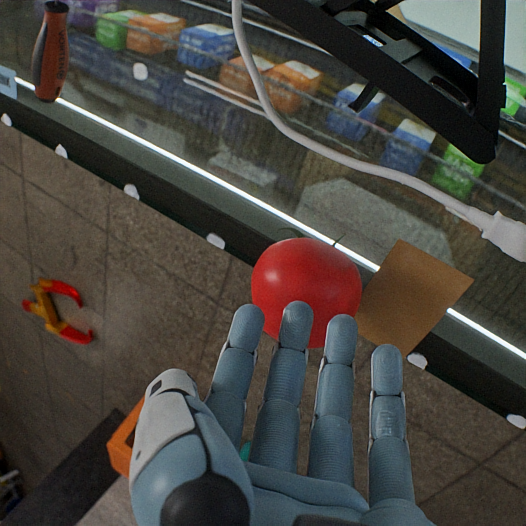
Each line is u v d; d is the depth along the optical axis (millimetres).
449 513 1712
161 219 1770
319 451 152
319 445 155
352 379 182
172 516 78
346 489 119
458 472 1569
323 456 148
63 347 2935
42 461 5229
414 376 1469
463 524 1698
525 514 1476
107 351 2596
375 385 168
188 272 1840
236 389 179
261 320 198
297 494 116
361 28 156
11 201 2365
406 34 187
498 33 107
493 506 1551
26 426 4715
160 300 2044
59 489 2491
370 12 185
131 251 1980
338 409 171
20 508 2352
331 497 115
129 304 2204
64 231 2206
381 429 155
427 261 241
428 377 1438
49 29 279
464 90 177
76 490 2511
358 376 1614
